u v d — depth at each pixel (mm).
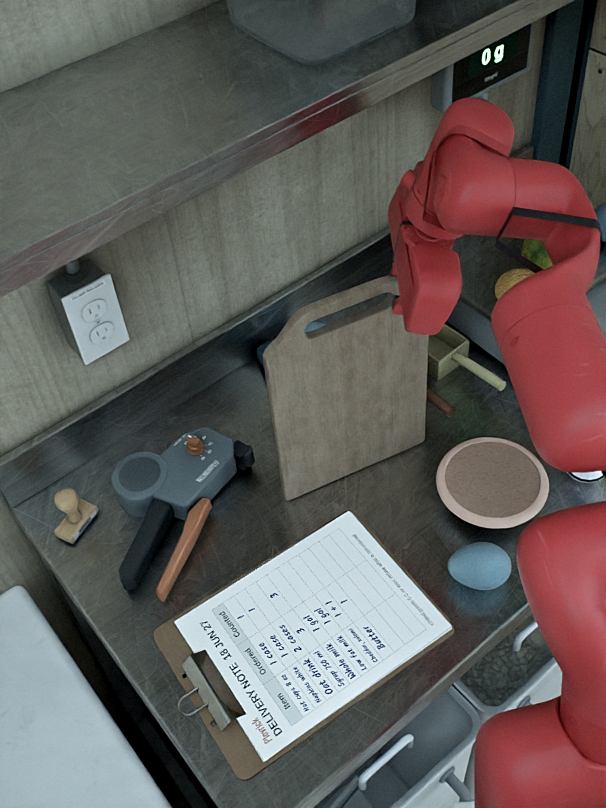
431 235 963
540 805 753
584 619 683
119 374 1306
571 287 754
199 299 1326
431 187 926
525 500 1181
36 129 903
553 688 1484
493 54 1292
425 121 1433
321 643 1112
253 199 1285
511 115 1573
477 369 1346
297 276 1441
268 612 1146
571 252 832
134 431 1367
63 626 1555
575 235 837
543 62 1539
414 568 1177
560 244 861
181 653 1118
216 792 1006
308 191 1349
